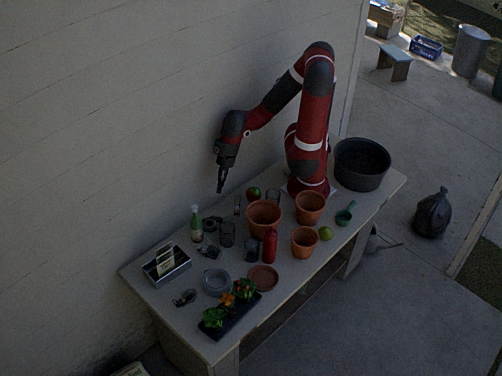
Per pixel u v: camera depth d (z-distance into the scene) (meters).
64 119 1.141
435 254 2.805
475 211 3.128
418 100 4.294
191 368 1.876
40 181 1.176
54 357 1.616
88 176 1.331
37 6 0.885
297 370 2.183
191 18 1.310
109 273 1.656
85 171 1.311
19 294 1.306
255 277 1.672
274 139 2.110
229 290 1.631
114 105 1.272
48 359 1.590
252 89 1.769
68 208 1.321
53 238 1.330
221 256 1.748
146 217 1.669
